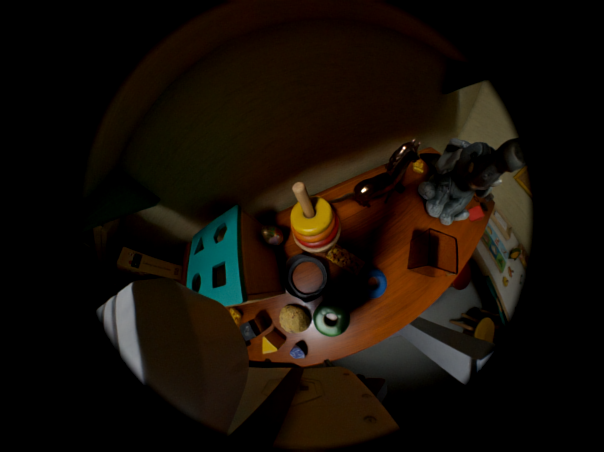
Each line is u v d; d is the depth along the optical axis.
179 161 0.139
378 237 0.242
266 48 0.065
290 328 0.172
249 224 0.231
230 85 0.094
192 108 0.091
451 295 0.433
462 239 0.147
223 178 0.221
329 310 0.178
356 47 0.074
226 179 0.226
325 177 0.342
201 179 0.194
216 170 0.198
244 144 0.186
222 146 0.168
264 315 0.217
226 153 0.183
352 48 0.077
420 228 0.213
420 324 0.252
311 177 0.323
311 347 0.160
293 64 0.097
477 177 0.065
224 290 0.128
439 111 0.190
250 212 0.341
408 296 0.157
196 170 0.174
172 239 0.264
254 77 0.098
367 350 0.503
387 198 0.257
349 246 0.254
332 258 0.238
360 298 0.191
